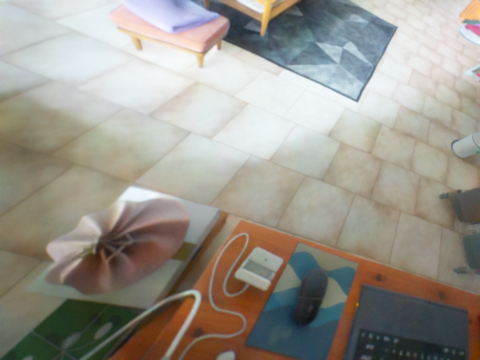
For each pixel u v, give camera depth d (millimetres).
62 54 1245
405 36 3006
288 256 587
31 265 830
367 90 2108
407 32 3094
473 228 1737
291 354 491
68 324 666
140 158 1133
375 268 656
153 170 1129
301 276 573
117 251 459
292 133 1551
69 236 495
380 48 2586
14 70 1120
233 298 503
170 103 1334
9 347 728
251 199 1234
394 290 645
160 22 1197
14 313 764
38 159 985
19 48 1179
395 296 624
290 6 2104
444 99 2557
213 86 1504
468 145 1997
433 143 2080
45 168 979
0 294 772
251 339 479
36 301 793
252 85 1631
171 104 1334
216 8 1892
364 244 1346
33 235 869
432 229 1587
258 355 472
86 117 1135
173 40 1289
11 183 917
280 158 1422
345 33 2465
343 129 1747
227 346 462
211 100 1446
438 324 627
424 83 2569
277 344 490
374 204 1512
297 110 1670
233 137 1375
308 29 2239
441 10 4138
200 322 465
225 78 1573
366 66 2295
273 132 1499
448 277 1445
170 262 653
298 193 1351
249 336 480
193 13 1343
